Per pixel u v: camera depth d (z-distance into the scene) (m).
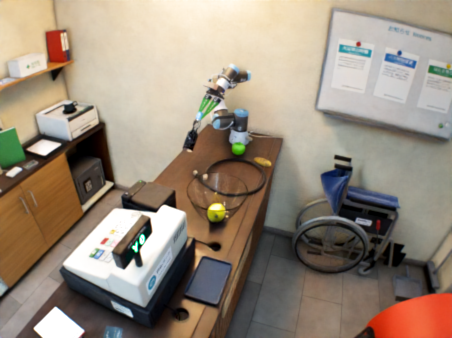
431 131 1.456
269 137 1.841
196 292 0.864
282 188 2.071
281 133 1.849
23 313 1.501
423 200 1.703
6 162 1.672
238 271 1.163
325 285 1.868
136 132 2.281
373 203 1.591
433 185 1.623
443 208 1.669
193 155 1.605
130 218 0.932
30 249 1.740
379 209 1.601
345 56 1.445
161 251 0.749
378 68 1.409
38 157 1.805
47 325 0.698
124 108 2.195
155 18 1.716
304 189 2.008
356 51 1.408
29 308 1.542
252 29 1.561
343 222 1.693
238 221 1.166
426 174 1.608
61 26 1.983
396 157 1.636
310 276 1.940
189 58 1.792
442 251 1.765
